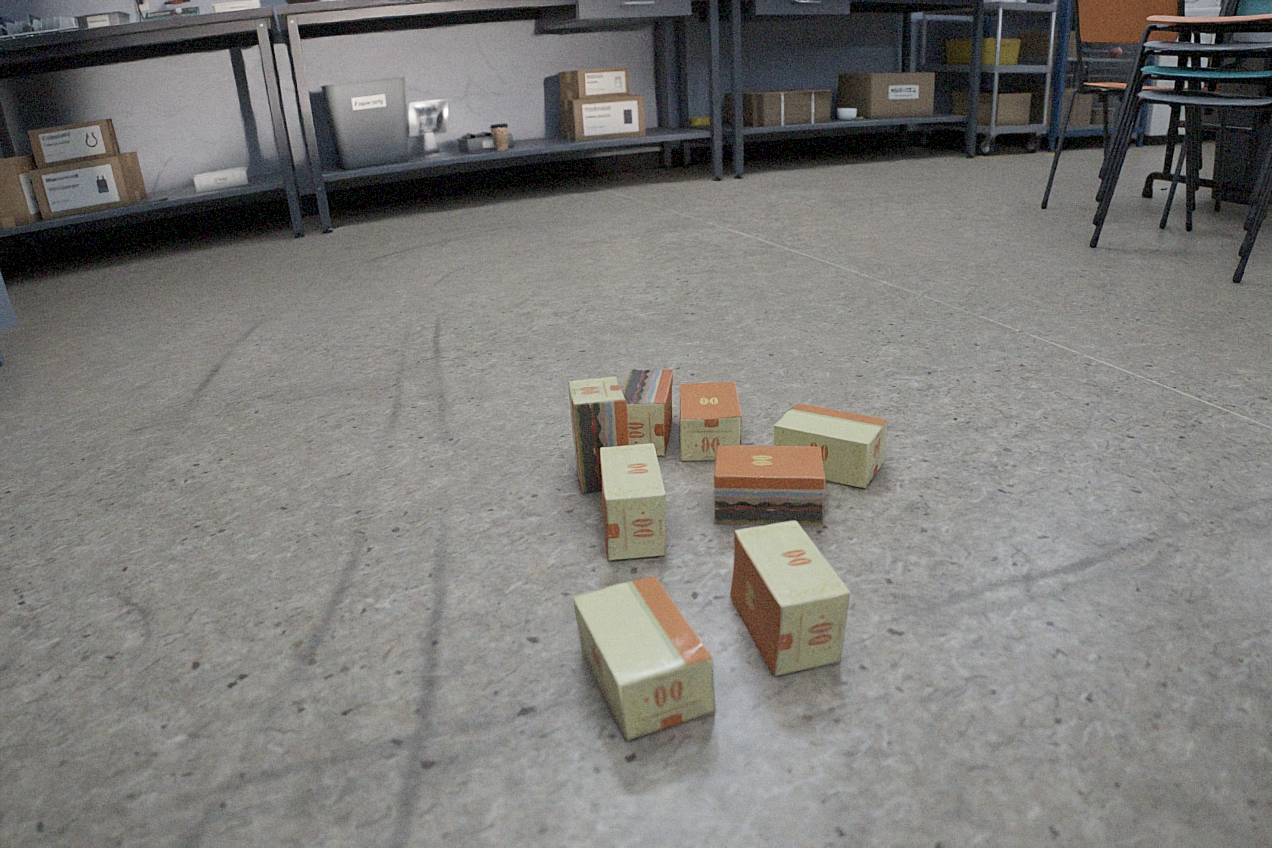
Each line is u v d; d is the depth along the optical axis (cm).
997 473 104.8
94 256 324.7
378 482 113.3
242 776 64.2
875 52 448.4
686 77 403.5
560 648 78.7
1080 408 121.7
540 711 70.8
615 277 212.2
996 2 392.1
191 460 123.7
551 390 141.4
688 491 105.9
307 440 128.2
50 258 327.9
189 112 329.6
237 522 104.7
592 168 412.7
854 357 147.7
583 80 346.6
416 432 128.4
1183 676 67.5
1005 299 177.0
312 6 274.1
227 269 265.0
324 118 353.6
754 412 127.7
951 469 106.7
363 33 345.4
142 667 77.5
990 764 61.3
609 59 393.6
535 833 58.6
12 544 101.5
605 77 351.5
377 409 138.4
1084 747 61.7
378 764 65.5
